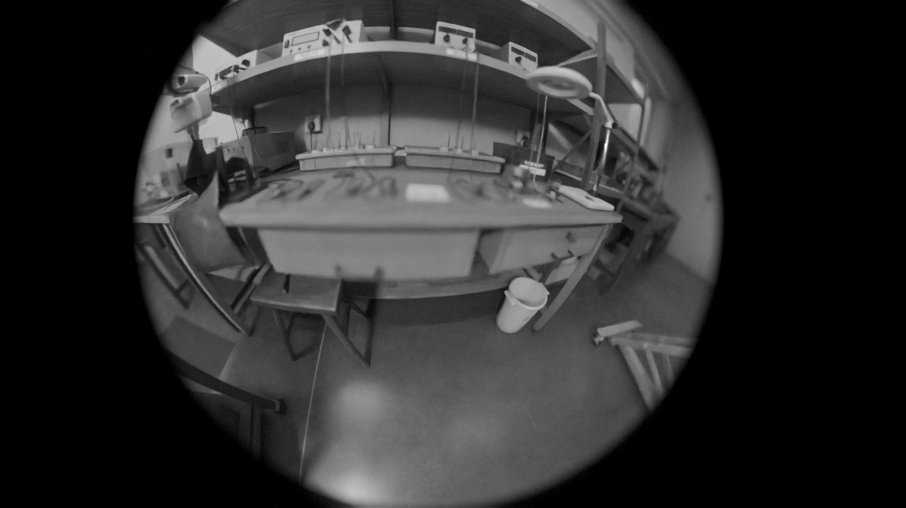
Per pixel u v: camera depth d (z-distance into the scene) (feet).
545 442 0.755
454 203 0.975
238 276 2.105
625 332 1.723
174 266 1.217
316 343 2.041
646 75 2.037
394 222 0.890
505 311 2.506
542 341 2.286
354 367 1.856
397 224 0.897
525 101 2.116
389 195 1.016
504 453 0.769
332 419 1.063
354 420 1.133
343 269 1.092
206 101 0.478
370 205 0.868
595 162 3.349
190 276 0.917
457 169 1.943
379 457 0.756
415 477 0.577
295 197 0.890
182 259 0.766
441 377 1.880
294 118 2.121
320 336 2.180
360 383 1.645
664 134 3.221
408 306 3.107
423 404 1.484
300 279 1.619
